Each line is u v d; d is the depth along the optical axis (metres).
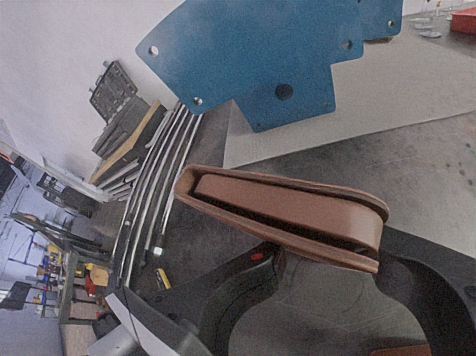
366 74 0.232
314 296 0.136
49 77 0.626
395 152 0.152
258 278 0.059
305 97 0.226
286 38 0.122
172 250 0.281
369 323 0.086
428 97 0.130
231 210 0.079
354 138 0.199
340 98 0.244
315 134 0.238
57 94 0.794
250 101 0.249
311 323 0.120
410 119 0.146
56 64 0.560
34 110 0.865
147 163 0.577
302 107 0.245
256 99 0.244
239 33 0.124
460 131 0.086
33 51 0.400
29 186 5.130
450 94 0.101
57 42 0.431
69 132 1.263
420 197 0.111
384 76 0.203
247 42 0.133
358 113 0.209
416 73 0.155
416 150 0.131
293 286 0.155
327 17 0.090
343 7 0.074
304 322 0.124
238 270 0.060
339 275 0.134
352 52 0.114
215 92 0.195
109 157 0.956
